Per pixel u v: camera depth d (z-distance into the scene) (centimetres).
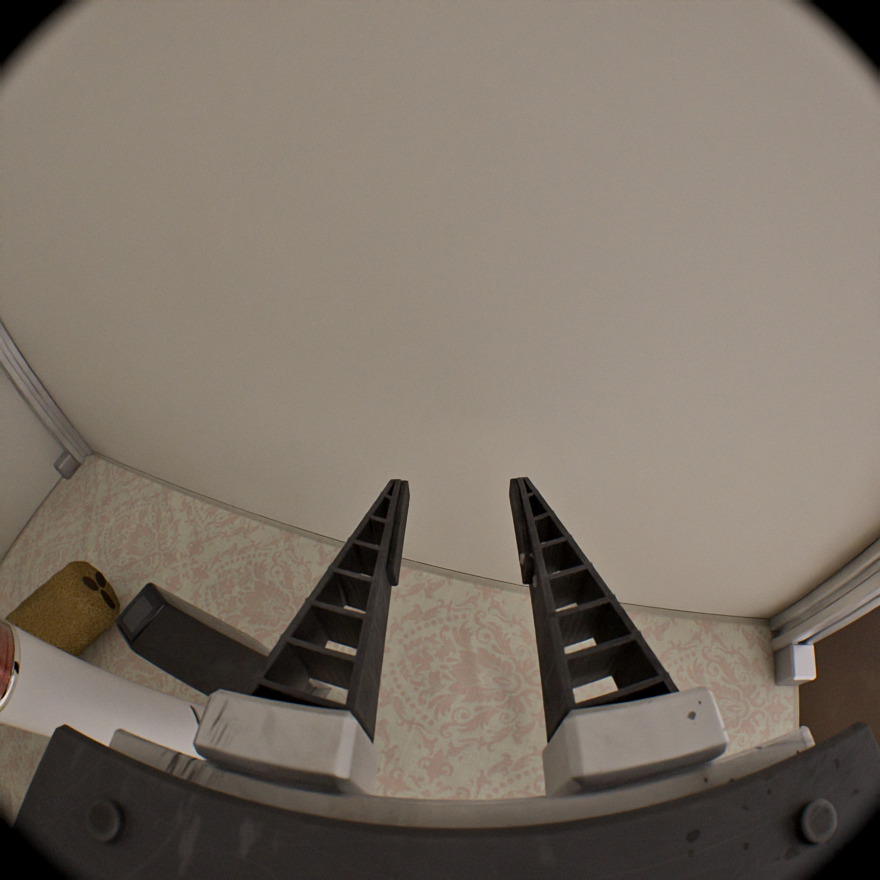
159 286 11.7
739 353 7.7
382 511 10.2
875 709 52.6
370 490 17.2
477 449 13.1
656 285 7.4
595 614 6.9
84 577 16.6
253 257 9.9
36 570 21.1
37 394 23.8
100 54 5.2
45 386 23.8
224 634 8.3
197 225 9.4
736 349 7.7
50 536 23.4
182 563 21.9
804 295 6.0
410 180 7.4
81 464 29.0
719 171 5.2
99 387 19.5
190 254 10.3
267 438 16.8
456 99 5.9
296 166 7.6
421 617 19.3
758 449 9.4
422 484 15.6
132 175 8.4
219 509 24.8
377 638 7.0
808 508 10.1
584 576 7.7
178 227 9.6
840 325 6.0
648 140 5.4
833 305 5.8
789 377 7.5
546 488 13.5
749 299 6.7
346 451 15.5
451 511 16.5
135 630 6.1
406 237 8.5
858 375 6.5
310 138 7.1
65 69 5.4
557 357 9.7
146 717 9.0
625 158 5.8
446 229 8.1
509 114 5.8
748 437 9.2
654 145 5.4
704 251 6.5
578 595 8.0
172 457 22.7
